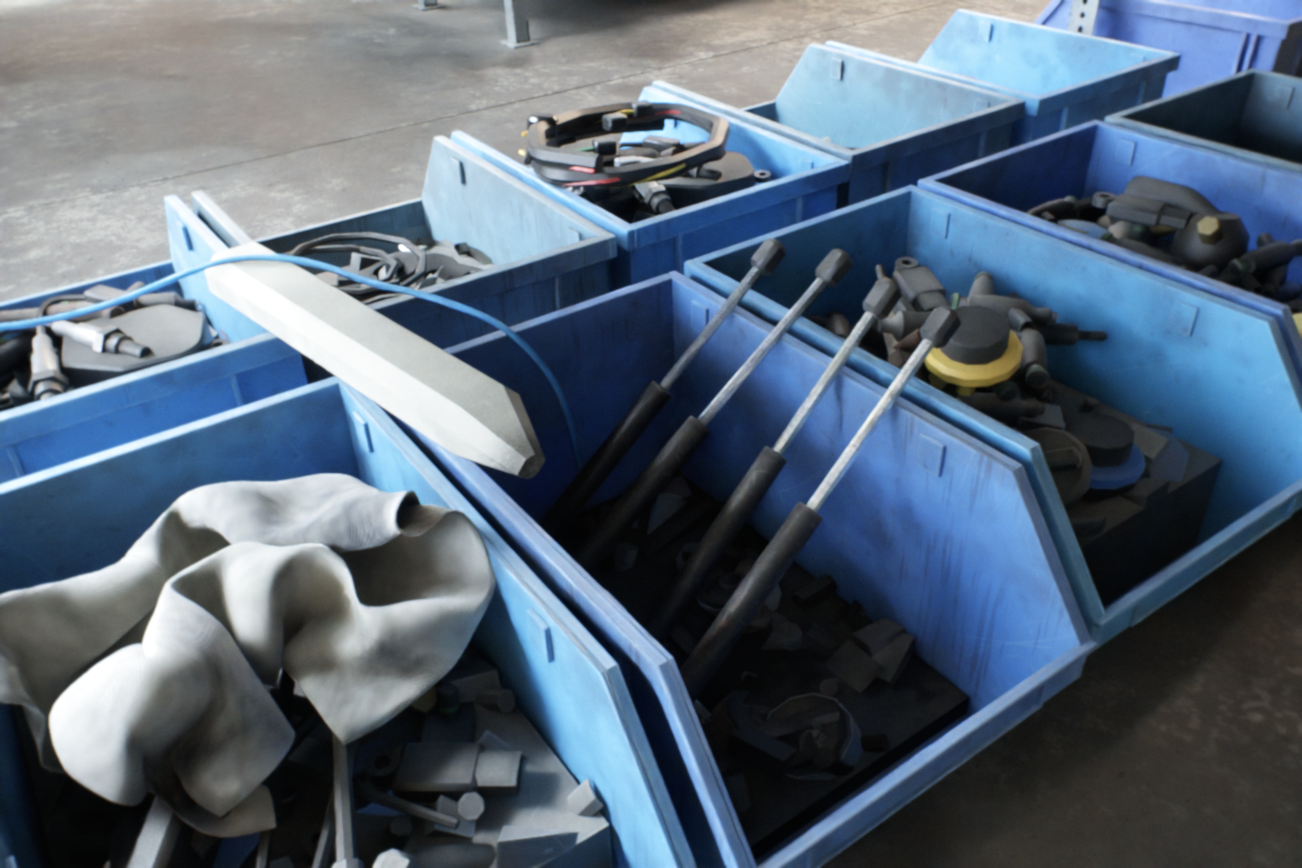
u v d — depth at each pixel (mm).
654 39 2582
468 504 579
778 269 880
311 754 570
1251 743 802
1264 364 730
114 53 2602
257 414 669
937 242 930
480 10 2890
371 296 964
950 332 649
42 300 1008
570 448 820
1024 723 823
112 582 537
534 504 823
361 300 962
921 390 661
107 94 2315
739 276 857
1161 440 766
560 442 811
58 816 545
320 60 2507
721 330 774
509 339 741
